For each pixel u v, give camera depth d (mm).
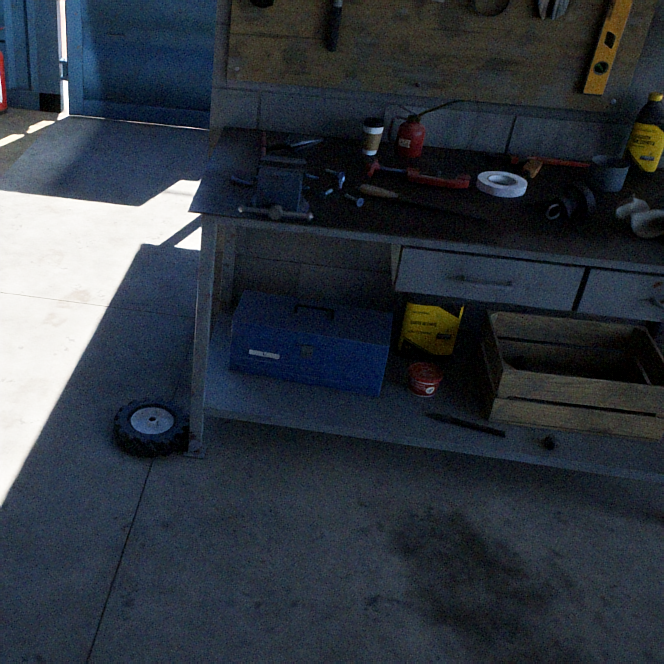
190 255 4029
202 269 2470
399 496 2726
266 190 2203
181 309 3619
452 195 2502
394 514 2659
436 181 2535
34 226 4212
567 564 2524
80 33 5254
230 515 2623
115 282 3786
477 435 2678
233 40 2752
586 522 2671
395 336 3056
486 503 2719
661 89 2632
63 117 5536
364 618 2326
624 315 2316
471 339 3141
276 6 2676
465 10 2590
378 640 2270
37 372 3198
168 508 2636
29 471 2749
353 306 3203
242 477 2767
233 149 2740
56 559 2450
